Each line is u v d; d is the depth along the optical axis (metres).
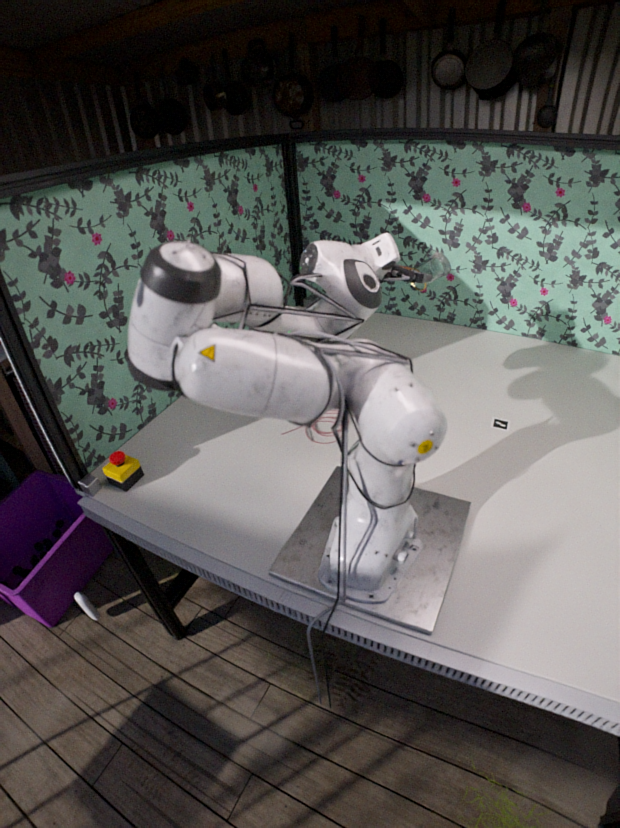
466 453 1.044
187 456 1.099
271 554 0.840
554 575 0.743
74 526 1.580
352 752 1.156
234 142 1.215
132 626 1.539
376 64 1.791
